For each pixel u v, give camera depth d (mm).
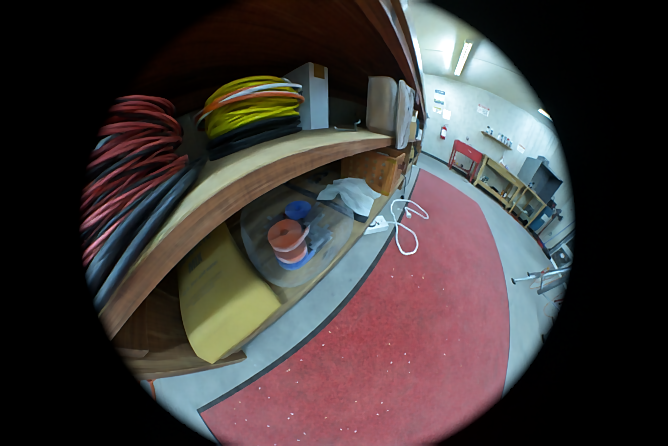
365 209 530
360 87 526
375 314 366
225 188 77
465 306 269
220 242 275
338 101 774
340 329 336
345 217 504
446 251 515
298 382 173
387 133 294
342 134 213
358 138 182
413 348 230
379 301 401
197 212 62
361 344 287
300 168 130
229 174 89
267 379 163
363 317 363
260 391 116
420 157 2135
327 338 312
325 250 404
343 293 442
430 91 1199
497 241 475
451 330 221
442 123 1628
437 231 624
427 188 1019
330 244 420
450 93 863
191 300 137
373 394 123
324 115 333
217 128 149
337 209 528
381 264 513
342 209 527
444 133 1707
